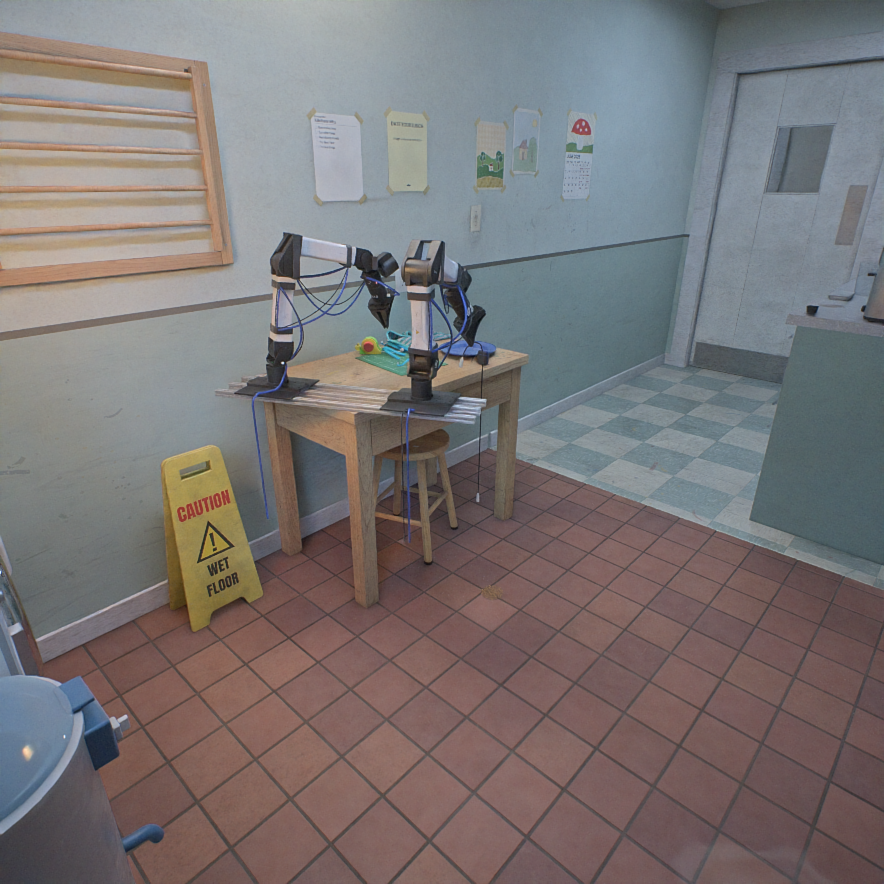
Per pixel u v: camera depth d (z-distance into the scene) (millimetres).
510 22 2561
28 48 1402
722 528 2560
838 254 3922
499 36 2536
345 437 1850
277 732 1608
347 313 2346
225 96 1781
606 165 3437
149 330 1806
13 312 1542
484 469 3086
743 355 4510
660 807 1417
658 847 1331
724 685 1761
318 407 1869
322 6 1925
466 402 1812
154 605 2060
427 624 2002
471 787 1463
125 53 1546
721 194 4291
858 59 3535
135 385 1821
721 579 2231
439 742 1582
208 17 1688
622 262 3905
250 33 1784
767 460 2494
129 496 1903
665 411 3868
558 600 2118
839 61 3596
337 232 2207
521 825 1376
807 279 4083
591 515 2659
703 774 1496
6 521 1664
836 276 3965
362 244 2307
